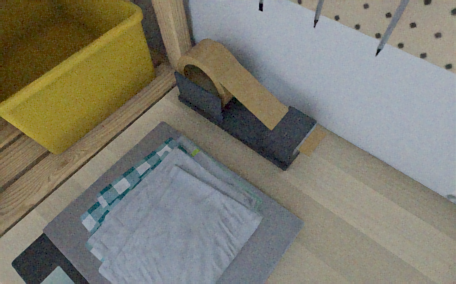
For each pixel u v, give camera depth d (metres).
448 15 0.256
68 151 0.513
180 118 0.517
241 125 0.489
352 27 0.323
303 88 0.465
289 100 0.511
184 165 0.415
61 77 0.422
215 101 0.447
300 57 0.422
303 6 0.344
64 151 0.513
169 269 0.348
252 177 0.458
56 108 0.446
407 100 0.358
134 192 0.402
